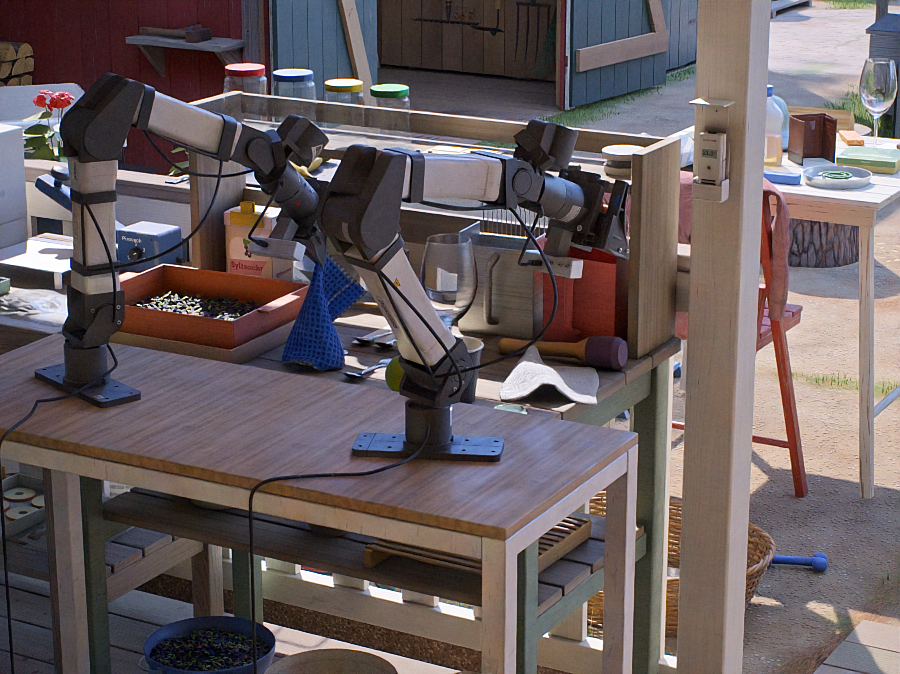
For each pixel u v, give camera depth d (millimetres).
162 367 3193
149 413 2985
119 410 2998
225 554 4117
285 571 4052
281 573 4050
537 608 3166
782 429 5311
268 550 3417
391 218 2641
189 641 3726
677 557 4413
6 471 4969
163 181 3975
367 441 2841
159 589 4507
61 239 3966
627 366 3325
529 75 10192
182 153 7698
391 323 2747
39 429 2919
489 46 10263
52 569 3670
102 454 2847
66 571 3446
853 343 6028
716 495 3499
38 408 3006
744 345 3440
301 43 7333
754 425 5340
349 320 3575
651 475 3497
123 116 2976
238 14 7419
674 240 3419
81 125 2967
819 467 5045
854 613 4232
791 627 4168
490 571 2592
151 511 3571
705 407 3468
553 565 3347
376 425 2935
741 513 3541
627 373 3301
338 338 3324
